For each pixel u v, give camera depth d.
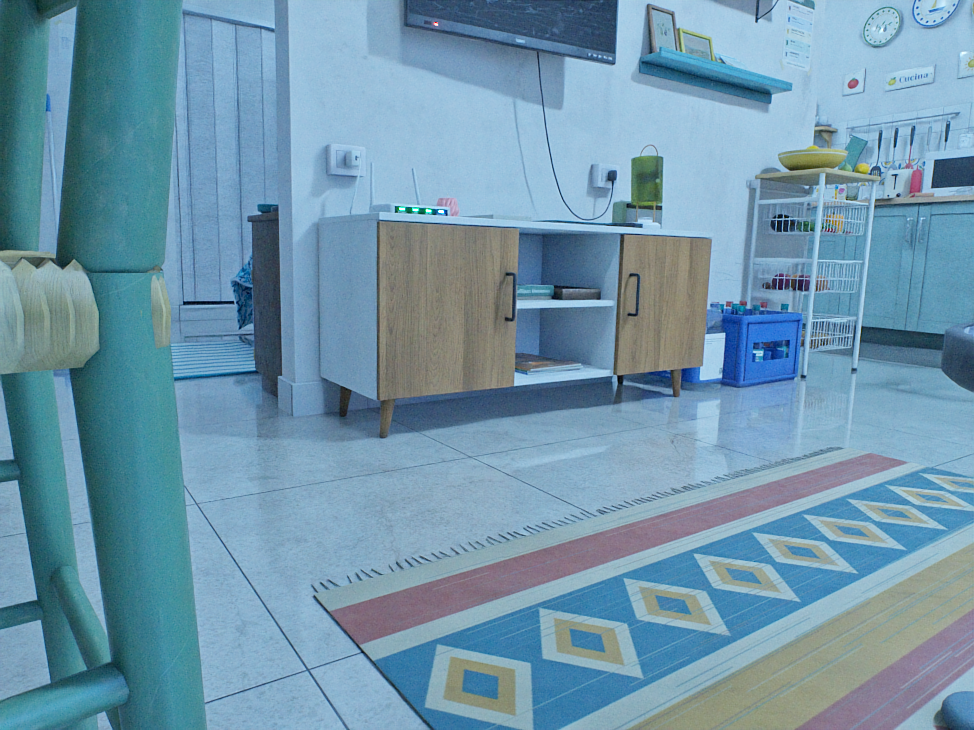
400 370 1.664
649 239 2.081
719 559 1.066
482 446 1.682
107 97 0.235
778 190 3.007
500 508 1.270
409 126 2.027
